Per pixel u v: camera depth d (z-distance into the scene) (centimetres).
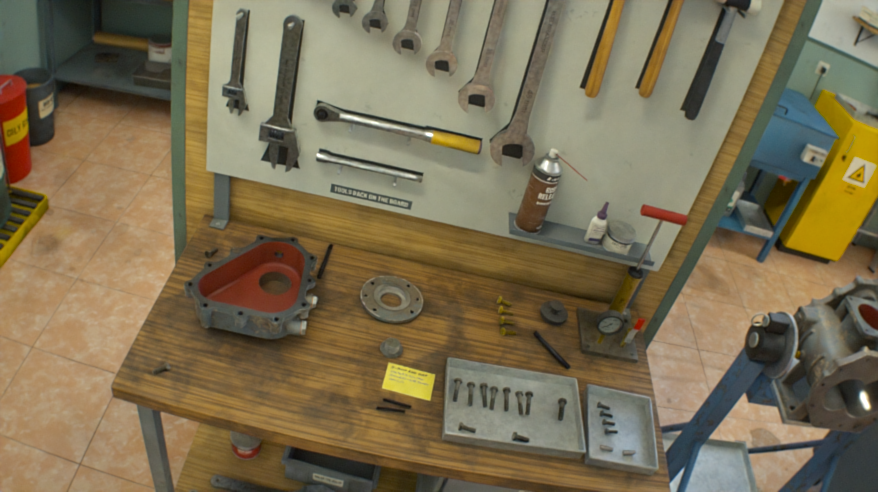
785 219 347.7
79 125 336.0
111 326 236.6
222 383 129.1
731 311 324.3
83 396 209.2
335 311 152.0
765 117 138.4
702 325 310.4
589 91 132.8
